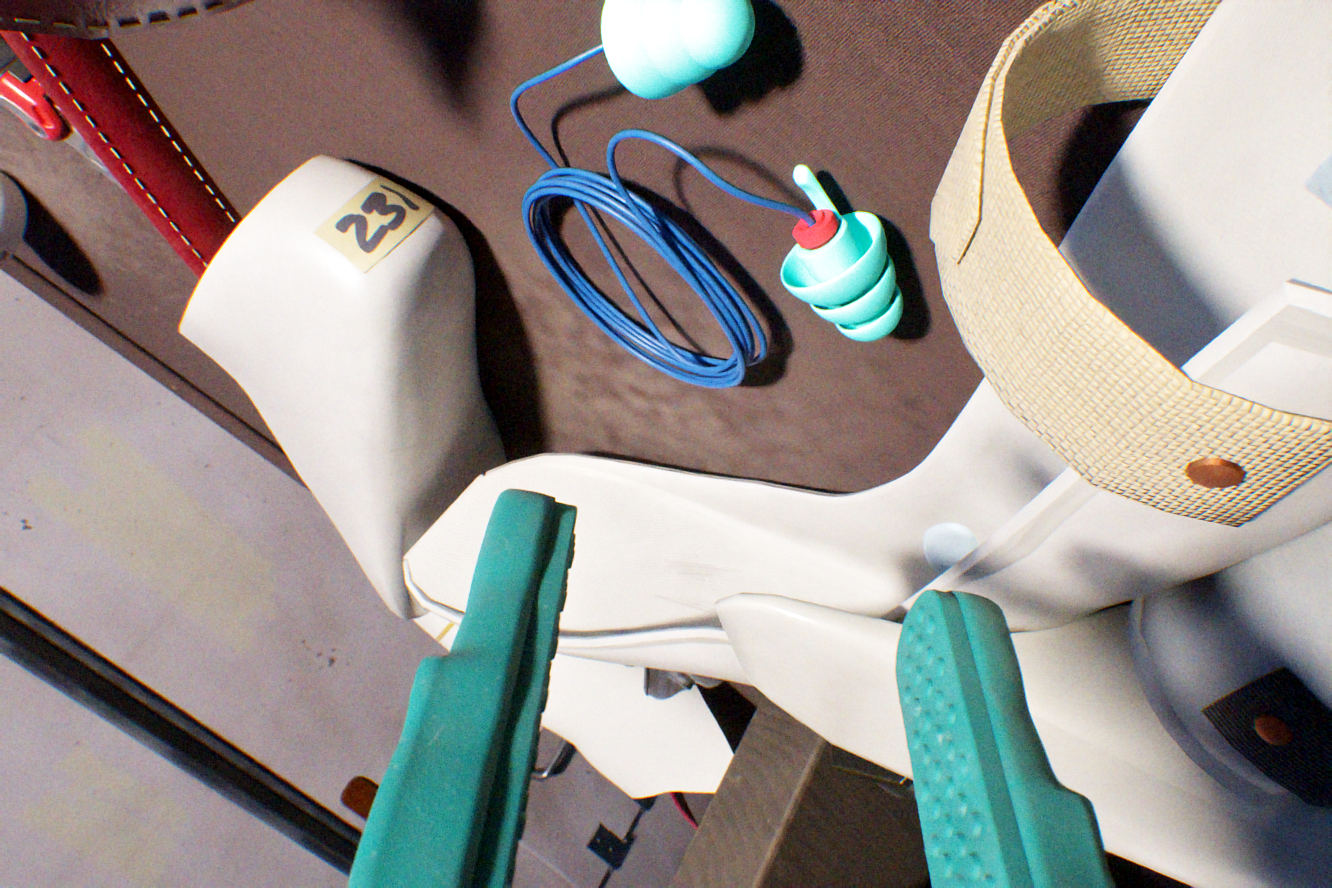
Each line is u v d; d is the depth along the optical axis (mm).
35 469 1134
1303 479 165
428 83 344
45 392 1140
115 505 1190
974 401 320
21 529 1124
